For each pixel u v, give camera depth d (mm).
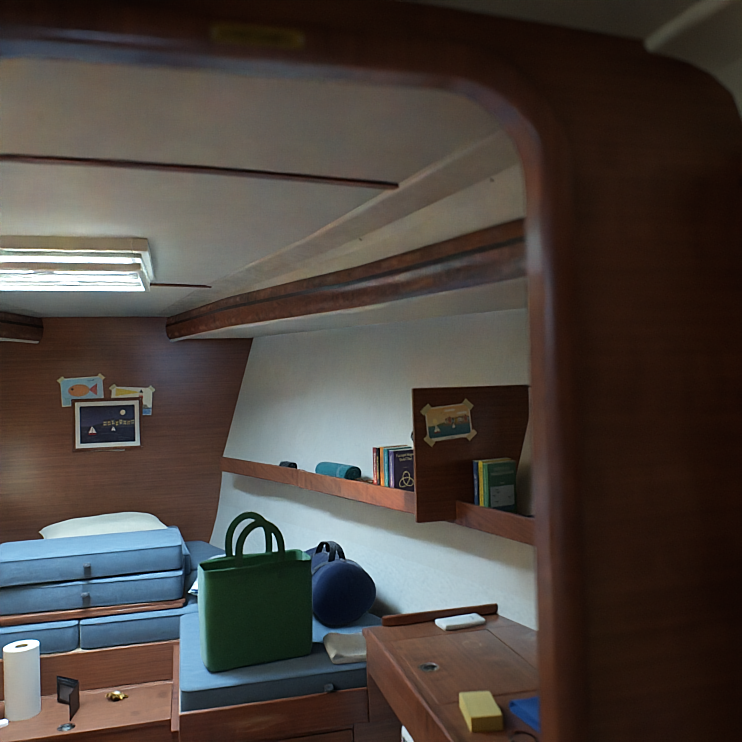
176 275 2724
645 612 988
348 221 1938
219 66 874
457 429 2258
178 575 2793
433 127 1325
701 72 1029
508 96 937
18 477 3775
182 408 3995
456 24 934
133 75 1118
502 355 2498
